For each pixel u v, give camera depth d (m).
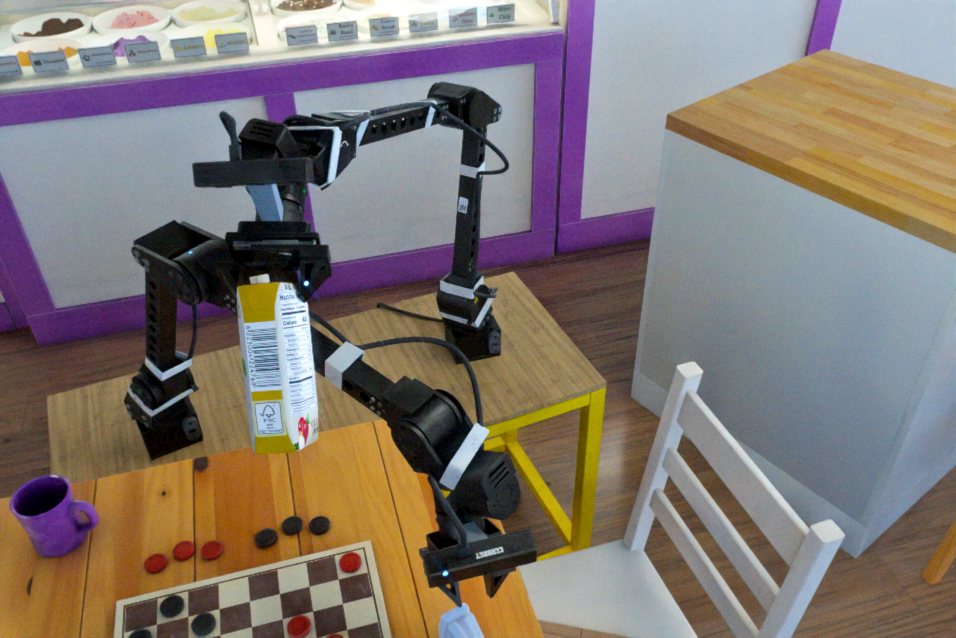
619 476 2.348
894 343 1.790
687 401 1.380
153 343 1.349
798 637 1.958
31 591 1.221
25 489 1.255
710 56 2.933
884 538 2.174
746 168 1.911
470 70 2.679
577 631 1.465
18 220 2.567
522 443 2.452
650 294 2.338
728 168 1.951
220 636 1.146
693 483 1.391
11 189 2.523
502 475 0.971
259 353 0.938
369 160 2.787
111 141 2.520
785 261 1.928
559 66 2.757
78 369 2.741
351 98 2.645
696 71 2.953
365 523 1.306
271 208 0.969
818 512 2.163
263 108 2.587
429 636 1.154
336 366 1.040
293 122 1.059
